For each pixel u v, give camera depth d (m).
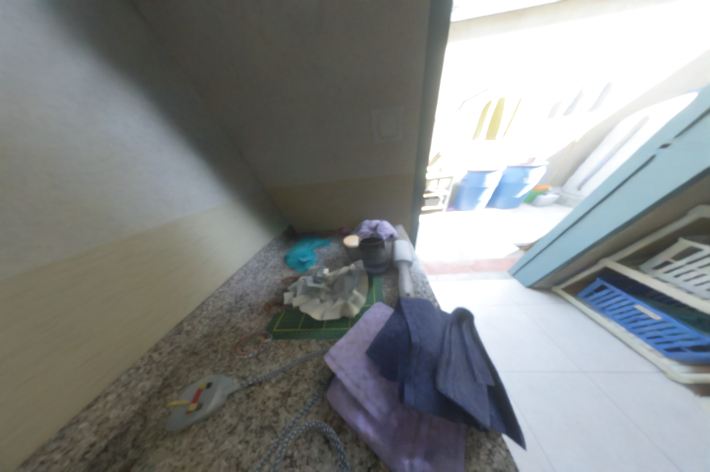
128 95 0.239
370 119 0.376
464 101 1.714
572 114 1.817
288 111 0.365
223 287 0.331
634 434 0.545
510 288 1.121
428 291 0.318
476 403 0.152
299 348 0.249
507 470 0.138
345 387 0.186
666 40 1.412
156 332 0.236
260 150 0.430
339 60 0.306
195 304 0.289
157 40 0.283
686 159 0.492
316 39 0.286
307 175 0.484
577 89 1.543
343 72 0.318
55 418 0.160
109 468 0.164
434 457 0.140
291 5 0.260
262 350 0.247
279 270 0.438
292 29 0.278
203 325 0.287
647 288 0.887
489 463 0.142
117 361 0.200
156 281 0.243
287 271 0.430
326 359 0.208
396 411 0.161
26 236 0.157
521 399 0.646
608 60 1.504
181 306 0.269
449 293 1.141
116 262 0.209
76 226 0.184
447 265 1.406
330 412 0.182
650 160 0.555
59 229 0.174
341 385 0.187
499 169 1.908
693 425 0.548
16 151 0.158
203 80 0.327
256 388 0.210
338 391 0.183
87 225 0.191
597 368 0.703
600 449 0.527
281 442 0.161
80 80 0.199
